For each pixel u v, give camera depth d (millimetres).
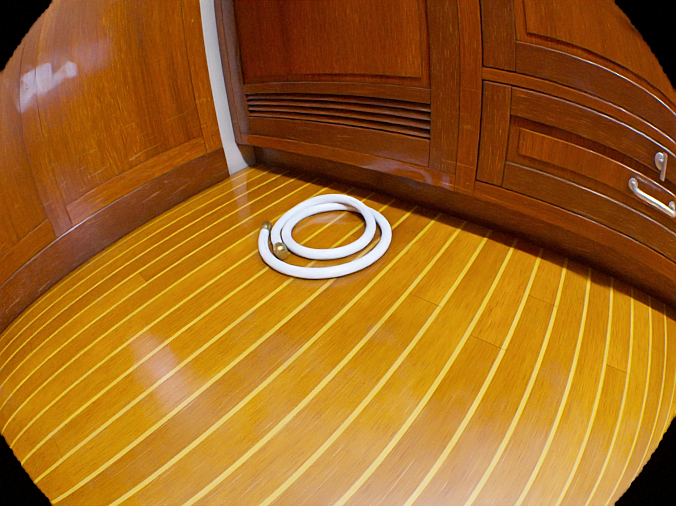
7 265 446
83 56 449
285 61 636
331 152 696
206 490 266
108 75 530
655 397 231
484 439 293
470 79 425
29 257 504
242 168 963
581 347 359
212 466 292
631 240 353
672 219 270
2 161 368
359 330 444
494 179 491
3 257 432
